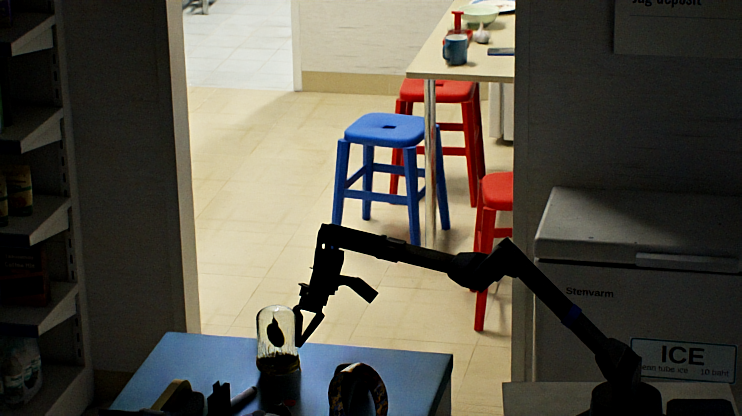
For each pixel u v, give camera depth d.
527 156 4.795
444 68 5.994
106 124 5.044
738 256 4.239
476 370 5.509
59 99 4.977
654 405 3.151
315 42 8.129
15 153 4.722
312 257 6.378
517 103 4.747
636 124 4.701
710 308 4.307
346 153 6.308
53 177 5.081
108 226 5.161
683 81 4.631
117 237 5.167
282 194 6.979
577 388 3.398
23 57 4.965
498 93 7.354
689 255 4.265
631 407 3.146
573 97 4.712
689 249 4.264
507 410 3.320
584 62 4.671
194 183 7.116
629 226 4.395
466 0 6.826
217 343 3.634
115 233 5.164
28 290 5.019
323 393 3.417
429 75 5.955
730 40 4.553
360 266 6.293
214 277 6.229
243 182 7.114
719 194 4.720
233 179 7.149
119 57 4.960
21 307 5.026
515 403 3.346
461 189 6.989
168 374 3.507
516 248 3.180
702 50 4.578
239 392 3.428
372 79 8.130
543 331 4.427
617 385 3.133
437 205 6.832
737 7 4.518
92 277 5.234
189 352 3.598
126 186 5.101
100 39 4.953
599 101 4.701
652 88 4.656
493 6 6.501
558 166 4.791
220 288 6.138
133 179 5.088
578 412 3.307
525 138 4.778
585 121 4.729
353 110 7.948
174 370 3.523
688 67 4.615
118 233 5.162
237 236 6.580
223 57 8.775
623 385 3.131
